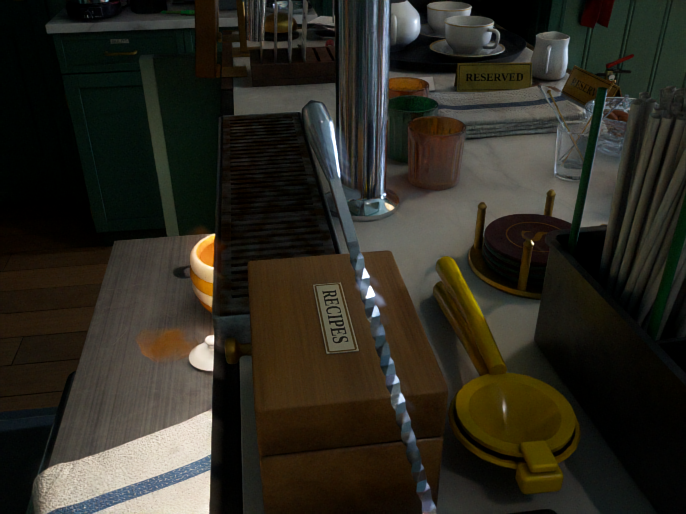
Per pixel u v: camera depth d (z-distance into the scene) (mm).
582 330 452
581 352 456
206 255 1011
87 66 2365
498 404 437
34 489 702
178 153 1552
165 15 2376
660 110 387
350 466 364
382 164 703
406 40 1275
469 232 686
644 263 414
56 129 2942
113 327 970
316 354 371
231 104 1050
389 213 716
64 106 2768
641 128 415
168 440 753
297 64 1114
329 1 2713
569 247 478
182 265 1115
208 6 1067
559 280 476
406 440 190
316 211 662
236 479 418
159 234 2790
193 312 1000
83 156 2527
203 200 1621
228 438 448
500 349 524
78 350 2202
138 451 739
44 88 2847
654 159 390
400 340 381
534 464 371
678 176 373
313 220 650
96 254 2733
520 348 525
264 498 368
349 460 361
